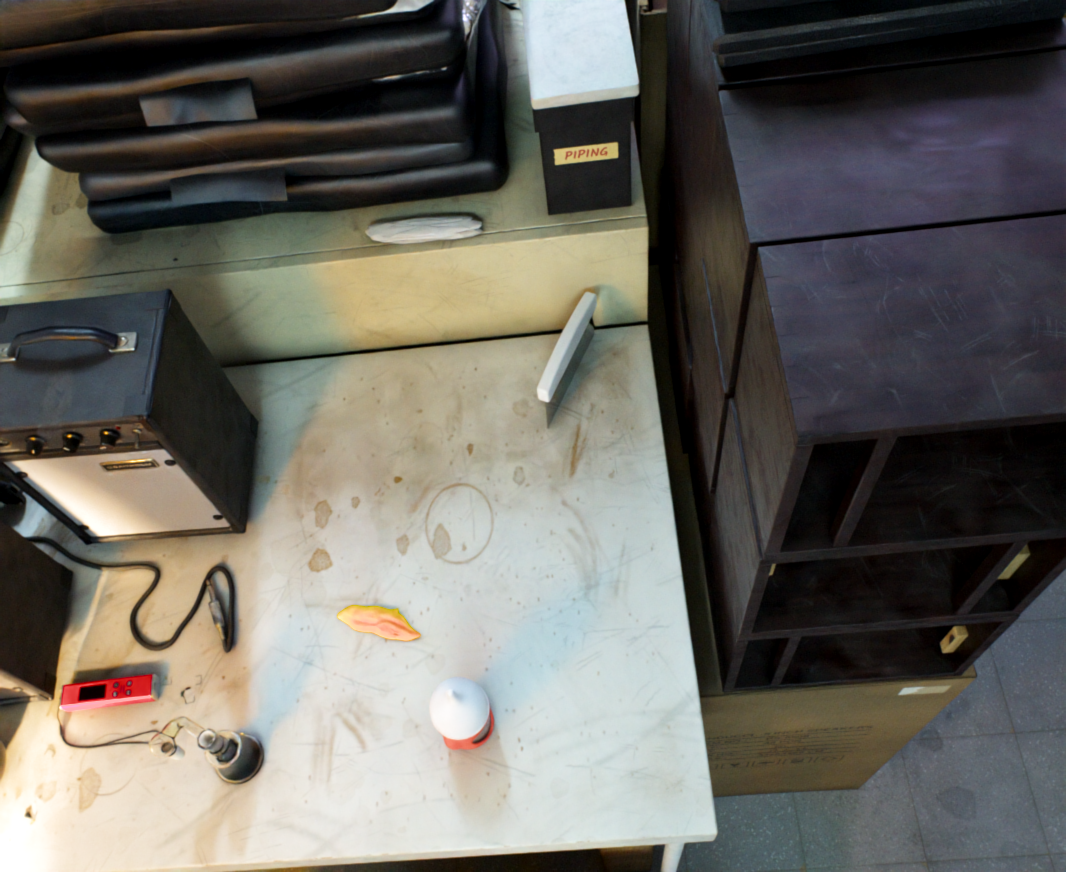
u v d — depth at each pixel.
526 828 0.988
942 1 0.737
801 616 0.956
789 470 0.655
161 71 0.988
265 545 1.174
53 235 1.222
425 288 1.201
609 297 1.232
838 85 0.757
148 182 1.143
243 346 1.288
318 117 1.072
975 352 0.631
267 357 1.312
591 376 1.237
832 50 0.769
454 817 1.000
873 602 0.955
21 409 0.956
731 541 0.943
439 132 1.077
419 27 0.973
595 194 1.121
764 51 0.764
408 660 1.086
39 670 1.073
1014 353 0.628
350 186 1.153
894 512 0.785
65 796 1.055
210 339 1.272
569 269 1.182
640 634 1.071
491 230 1.147
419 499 1.180
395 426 1.234
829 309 0.659
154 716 1.087
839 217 0.696
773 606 0.964
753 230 0.698
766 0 0.743
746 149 0.736
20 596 1.055
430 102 1.059
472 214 1.162
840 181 0.711
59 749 1.081
